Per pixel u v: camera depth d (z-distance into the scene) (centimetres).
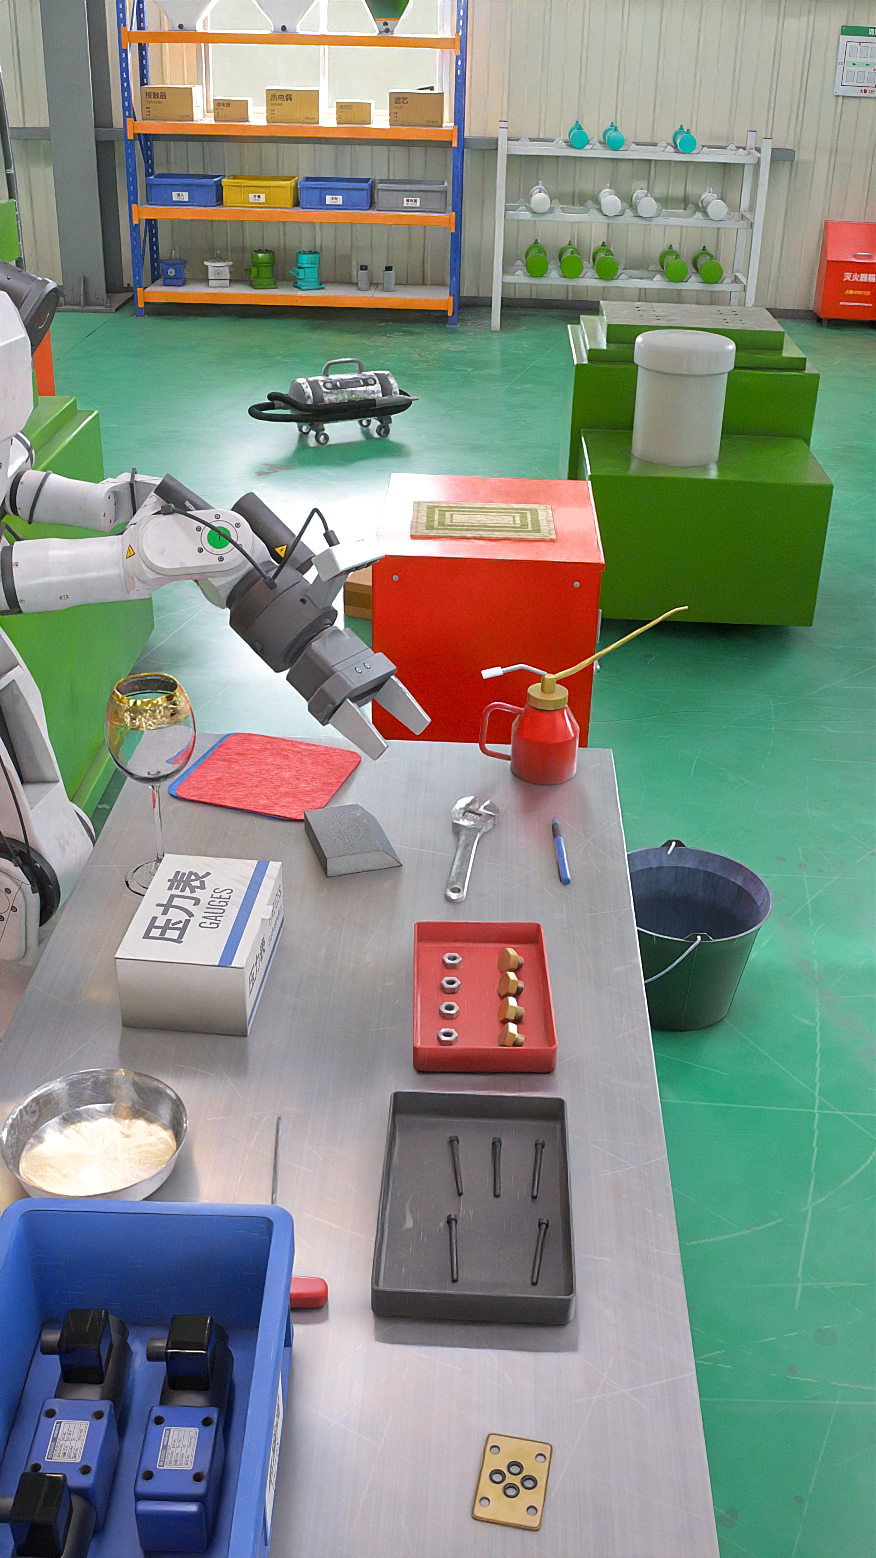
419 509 255.9
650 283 817.6
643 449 416.4
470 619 240.9
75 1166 115.4
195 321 829.6
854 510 545.5
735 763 359.5
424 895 154.1
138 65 832.5
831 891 308.4
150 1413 90.0
